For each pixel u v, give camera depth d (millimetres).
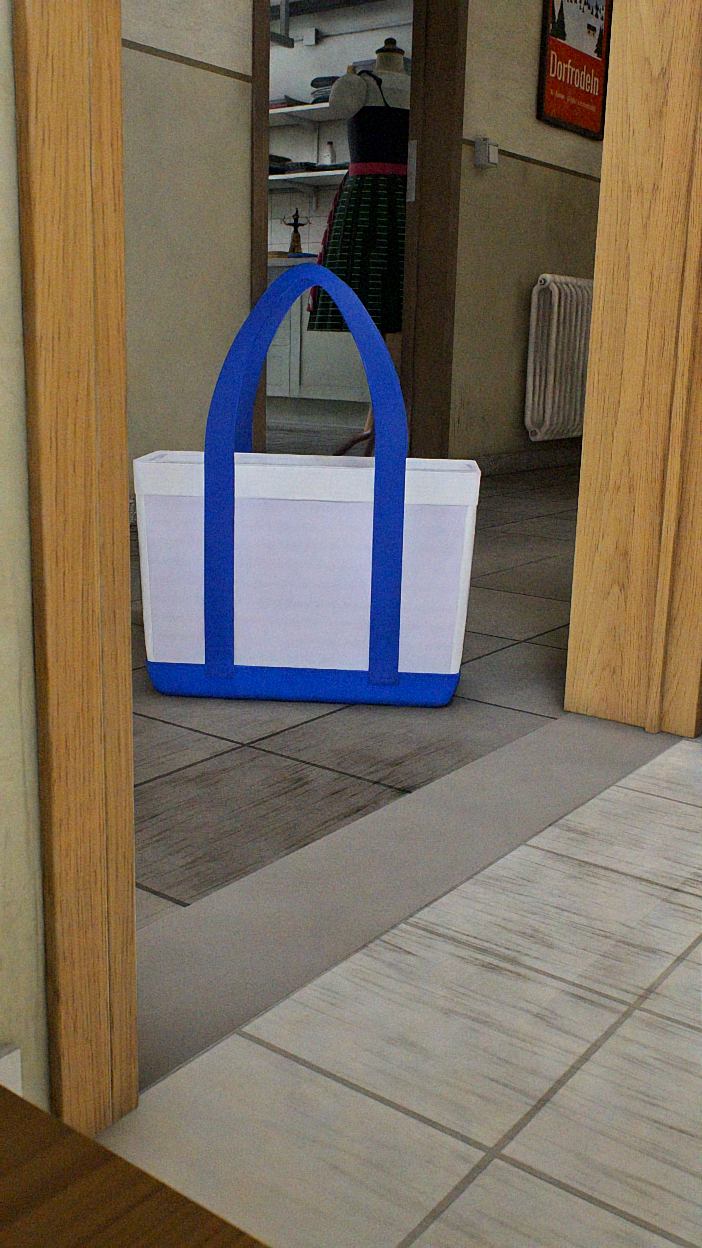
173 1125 700
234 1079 745
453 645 1493
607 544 1451
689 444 1370
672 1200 649
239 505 1470
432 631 1489
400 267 4215
